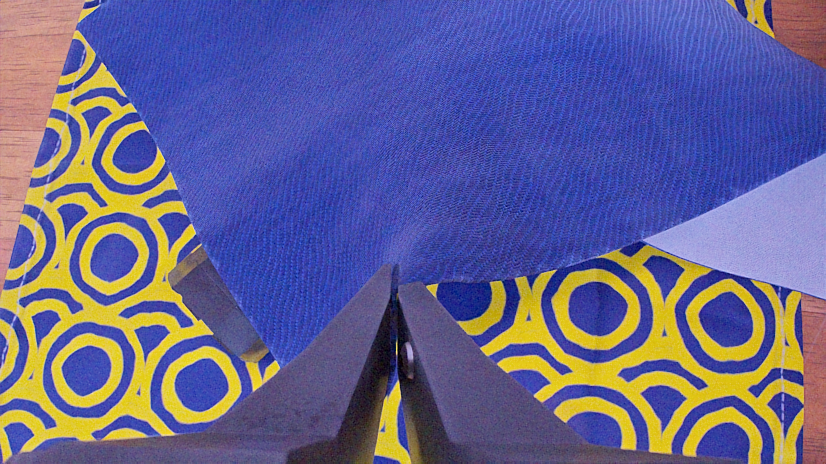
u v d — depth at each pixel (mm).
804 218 176
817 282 172
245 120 193
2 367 202
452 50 162
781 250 175
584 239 133
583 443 72
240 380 190
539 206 135
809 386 168
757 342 173
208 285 162
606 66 157
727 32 165
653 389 174
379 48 179
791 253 175
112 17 225
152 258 203
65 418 195
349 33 192
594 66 157
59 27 230
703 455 169
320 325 147
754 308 175
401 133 151
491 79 154
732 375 172
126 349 197
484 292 187
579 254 130
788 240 176
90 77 222
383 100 162
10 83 228
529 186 138
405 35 176
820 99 153
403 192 139
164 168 208
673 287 180
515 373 180
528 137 146
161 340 196
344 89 174
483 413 78
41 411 196
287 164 166
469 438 73
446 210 130
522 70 156
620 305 181
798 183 179
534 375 180
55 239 209
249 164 175
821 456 164
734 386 171
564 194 139
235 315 161
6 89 228
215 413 189
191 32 218
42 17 233
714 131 151
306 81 188
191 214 175
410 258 121
